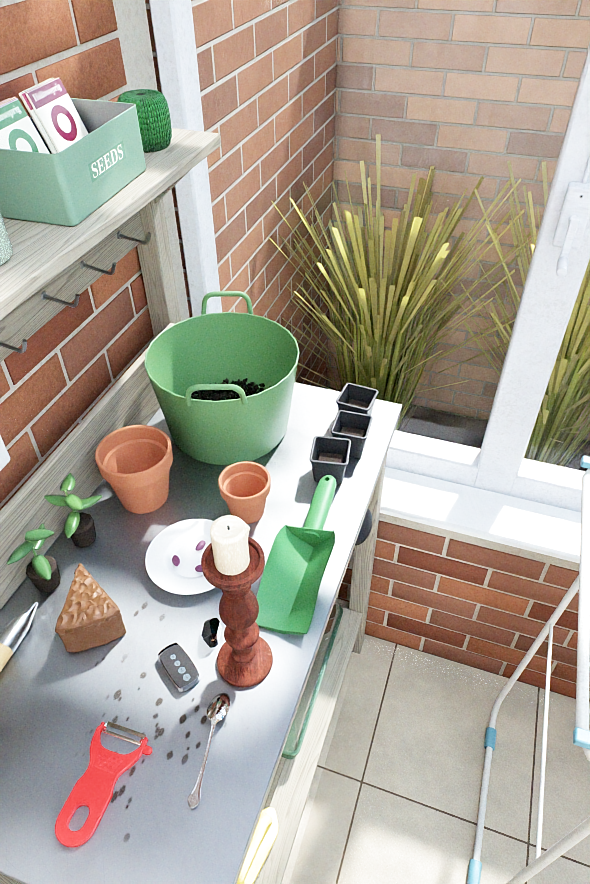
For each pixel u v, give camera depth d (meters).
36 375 0.993
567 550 1.378
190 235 1.329
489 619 1.648
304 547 1.005
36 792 0.756
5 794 0.755
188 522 1.034
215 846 0.714
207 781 0.763
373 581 1.709
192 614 0.928
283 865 1.286
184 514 1.068
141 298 1.237
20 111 0.779
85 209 0.785
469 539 1.486
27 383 0.978
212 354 1.257
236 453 1.124
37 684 0.853
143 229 1.142
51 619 0.925
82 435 1.035
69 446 1.007
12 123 0.766
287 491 1.104
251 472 1.057
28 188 0.754
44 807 0.745
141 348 1.279
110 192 0.830
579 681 0.832
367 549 1.524
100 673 0.864
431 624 1.757
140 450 1.087
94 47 0.961
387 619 1.808
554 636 1.604
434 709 1.732
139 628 0.913
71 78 0.925
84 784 0.754
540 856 1.056
